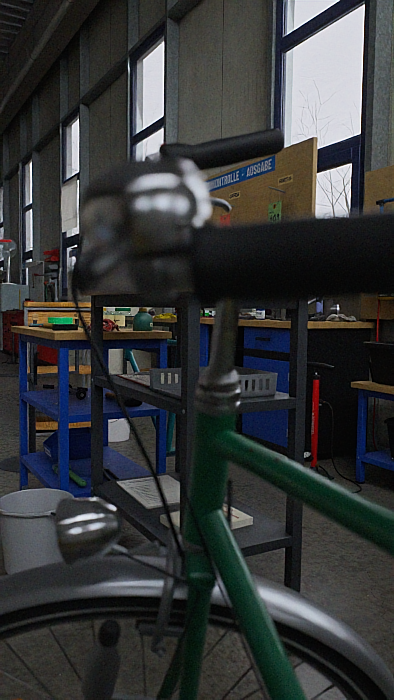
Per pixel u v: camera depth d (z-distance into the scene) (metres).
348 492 0.387
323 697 1.400
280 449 3.521
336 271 0.201
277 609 0.608
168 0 6.122
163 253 0.233
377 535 0.351
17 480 3.116
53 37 8.803
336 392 3.575
